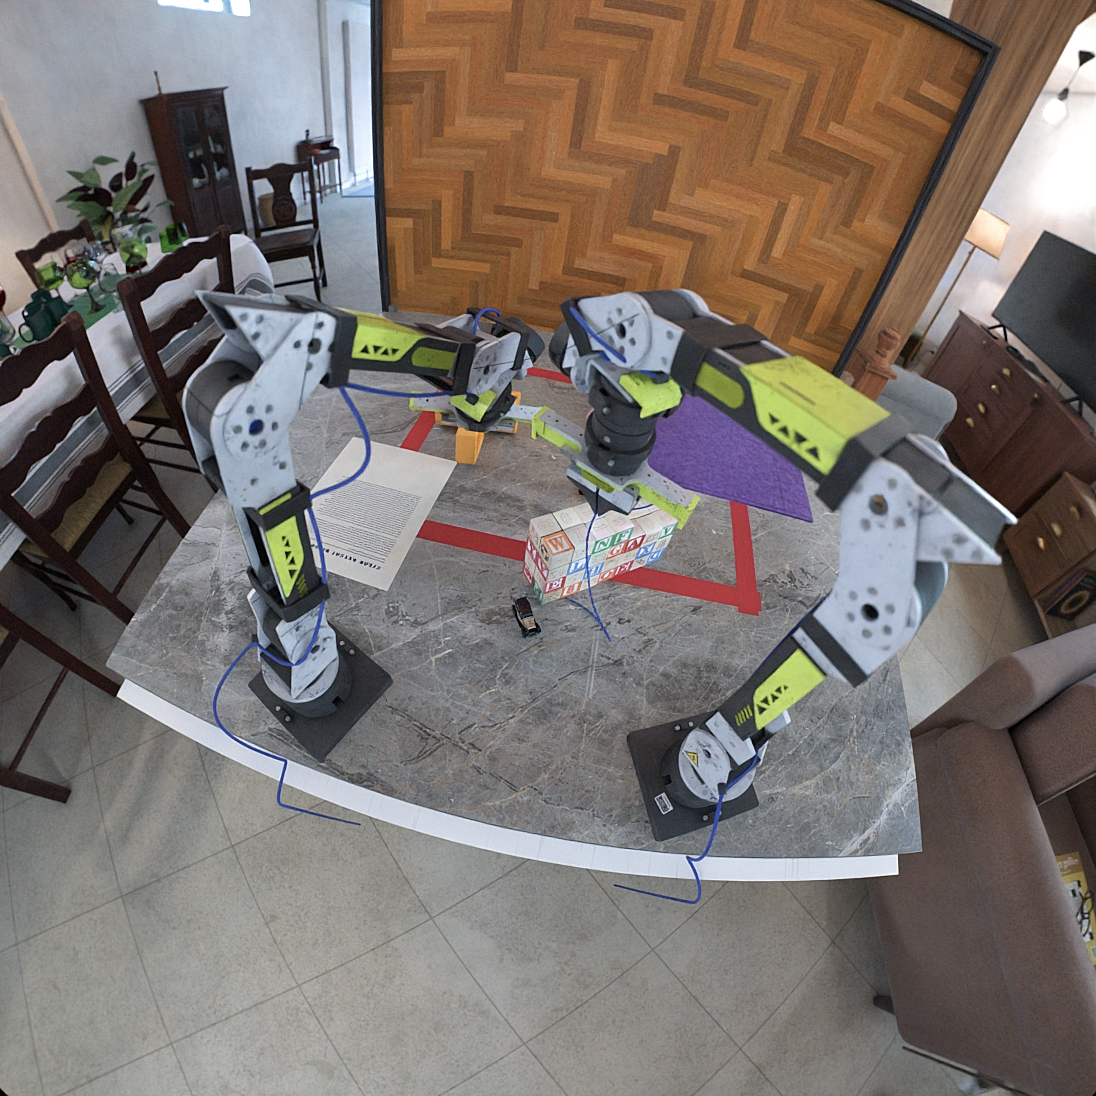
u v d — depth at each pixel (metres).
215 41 2.214
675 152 0.738
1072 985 0.333
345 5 3.303
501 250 0.986
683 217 0.847
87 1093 0.394
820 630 0.255
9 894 0.591
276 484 0.295
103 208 1.922
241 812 0.938
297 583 0.361
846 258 0.810
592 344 0.345
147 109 1.999
